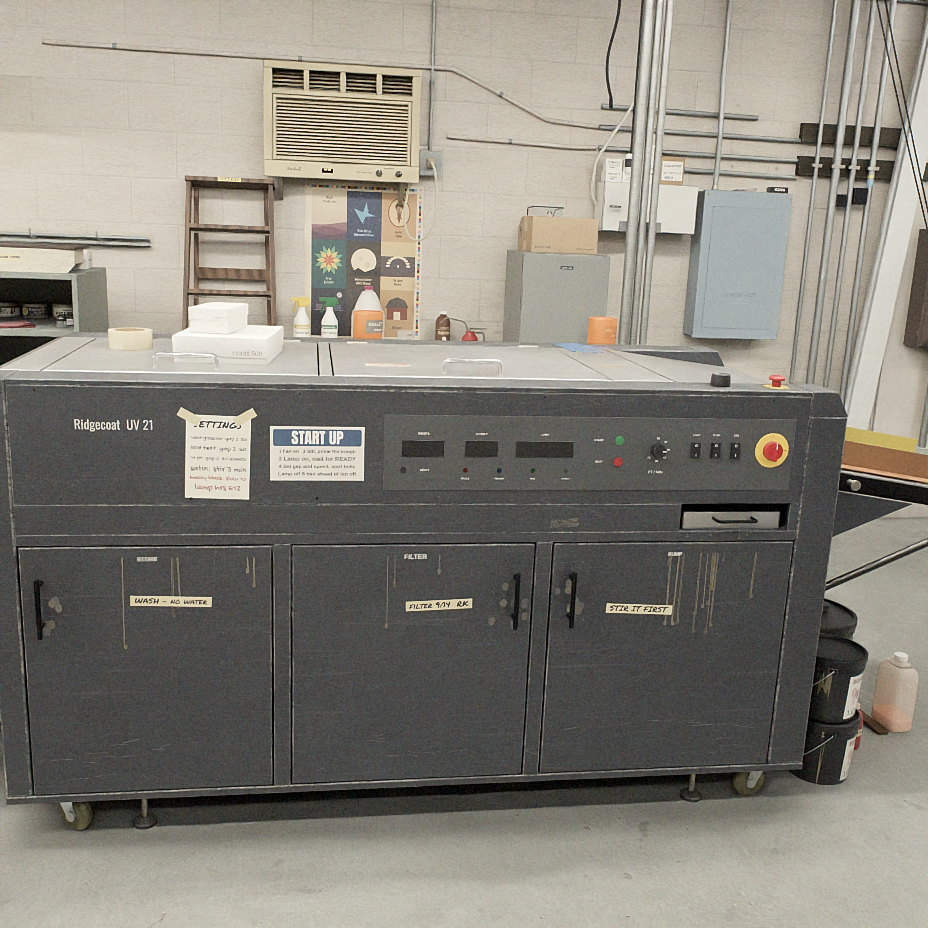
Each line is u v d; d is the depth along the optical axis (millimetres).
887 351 5295
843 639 2885
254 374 2349
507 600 2436
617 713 2554
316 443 2274
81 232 4588
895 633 3929
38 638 2242
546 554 2422
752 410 2413
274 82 4651
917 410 5402
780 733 2641
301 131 4526
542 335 4548
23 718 2326
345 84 4482
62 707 2334
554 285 4502
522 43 4677
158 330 4740
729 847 2519
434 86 4664
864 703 3328
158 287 4694
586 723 2548
